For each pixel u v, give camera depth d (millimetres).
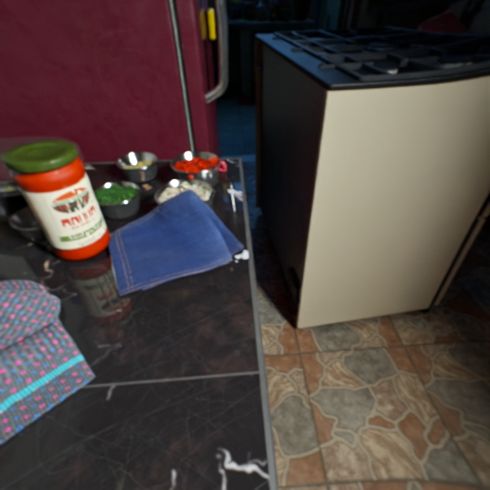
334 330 1277
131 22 617
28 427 285
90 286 412
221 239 451
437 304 1314
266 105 1422
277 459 934
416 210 967
